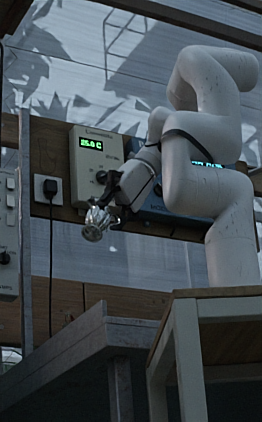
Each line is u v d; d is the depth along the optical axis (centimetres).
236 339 140.1
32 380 183.8
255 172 255.0
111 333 153.4
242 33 360.5
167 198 146.2
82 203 216.2
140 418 219.0
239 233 142.3
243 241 141.9
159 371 143.7
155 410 149.1
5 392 199.8
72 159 222.2
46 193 213.7
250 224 144.9
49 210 214.2
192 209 145.6
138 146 232.5
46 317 249.6
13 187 207.1
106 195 186.6
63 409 201.7
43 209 213.4
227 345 143.1
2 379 203.1
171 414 217.2
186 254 284.5
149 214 225.4
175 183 144.4
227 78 154.2
